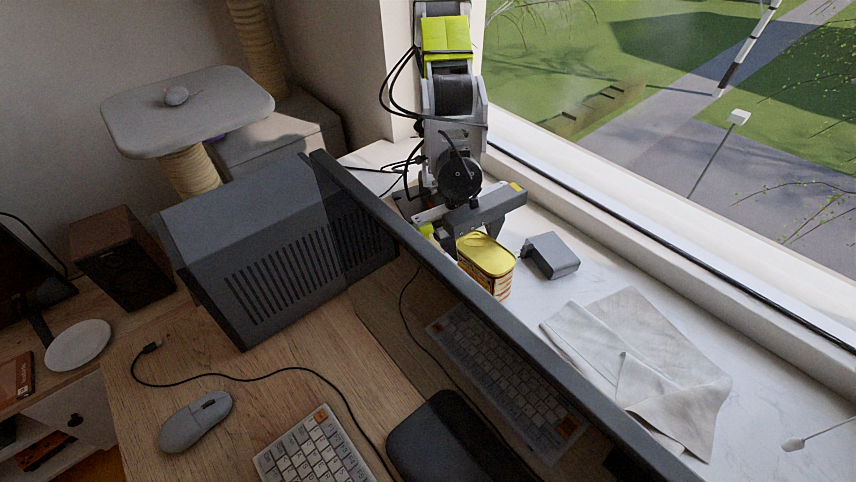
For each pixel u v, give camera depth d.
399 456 0.578
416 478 0.557
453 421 0.462
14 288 0.947
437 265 0.293
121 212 1.029
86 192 1.117
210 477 0.576
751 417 0.498
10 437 1.000
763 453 0.469
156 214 0.609
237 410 0.643
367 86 0.937
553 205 0.763
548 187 0.758
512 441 0.334
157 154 0.686
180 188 0.808
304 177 0.665
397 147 0.958
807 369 0.532
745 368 0.542
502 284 0.588
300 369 0.690
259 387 0.669
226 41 1.131
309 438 0.594
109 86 1.017
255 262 0.606
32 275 0.957
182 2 1.017
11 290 0.946
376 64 0.857
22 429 1.035
